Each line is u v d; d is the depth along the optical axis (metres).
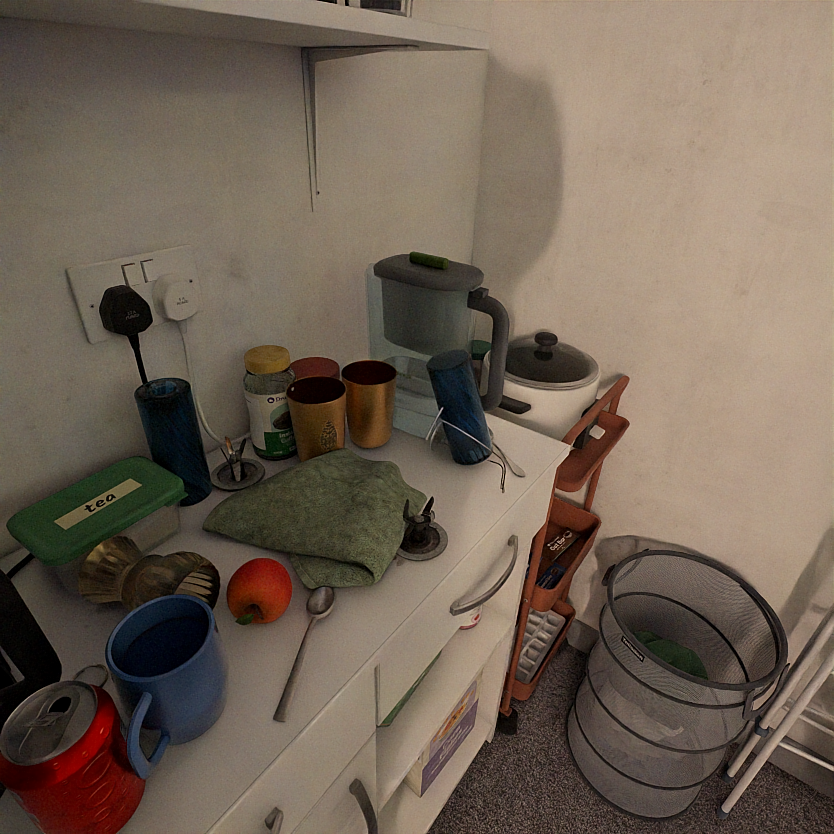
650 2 0.822
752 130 0.809
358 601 0.548
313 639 0.509
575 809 1.146
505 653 1.076
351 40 0.569
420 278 0.679
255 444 0.741
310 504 0.619
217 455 0.757
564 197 1.020
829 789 1.170
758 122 0.801
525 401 0.914
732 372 0.963
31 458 0.594
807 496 0.970
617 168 0.943
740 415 0.984
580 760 1.204
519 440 0.811
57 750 0.320
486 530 0.642
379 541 0.565
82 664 0.481
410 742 0.827
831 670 0.863
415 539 0.614
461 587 0.660
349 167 0.820
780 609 1.088
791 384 0.914
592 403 0.954
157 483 0.597
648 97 0.873
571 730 1.284
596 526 1.212
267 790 0.443
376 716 0.589
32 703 0.343
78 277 0.561
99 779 0.338
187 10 0.375
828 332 0.853
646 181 0.924
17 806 0.386
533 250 1.101
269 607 0.494
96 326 0.592
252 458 0.753
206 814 0.385
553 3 0.901
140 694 0.376
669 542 1.182
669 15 0.814
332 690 0.467
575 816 1.135
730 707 0.893
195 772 0.408
